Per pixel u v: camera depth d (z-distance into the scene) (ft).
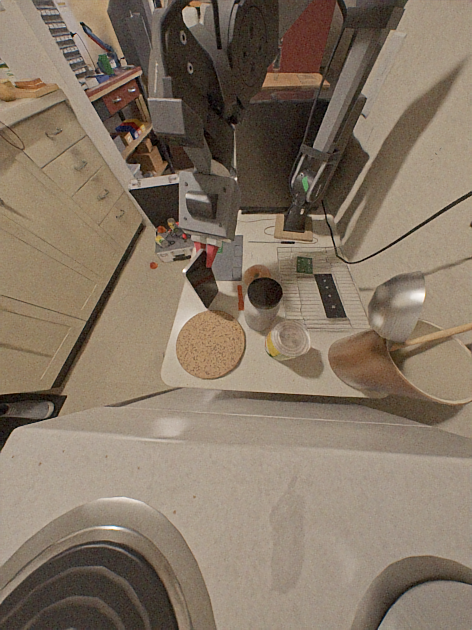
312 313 1.234
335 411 0.927
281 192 1.593
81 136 3.286
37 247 2.664
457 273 0.748
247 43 0.497
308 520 0.395
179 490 0.426
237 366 1.064
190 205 0.745
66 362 3.317
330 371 1.035
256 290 0.776
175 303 4.078
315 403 1.138
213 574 0.361
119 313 3.981
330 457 0.449
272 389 0.995
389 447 0.492
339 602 0.340
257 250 1.570
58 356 3.017
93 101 3.617
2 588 0.354
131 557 0.360
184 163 7.367
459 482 0.420
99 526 0.392
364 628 0.322
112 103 4.102
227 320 1.182
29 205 2.566
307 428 0.623
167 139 0.522
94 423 0.567
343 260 1.330
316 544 0.378
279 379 1.021
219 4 0.475
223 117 0.617
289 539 0.382
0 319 2.306
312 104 1.061
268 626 0.329
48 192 2.800
